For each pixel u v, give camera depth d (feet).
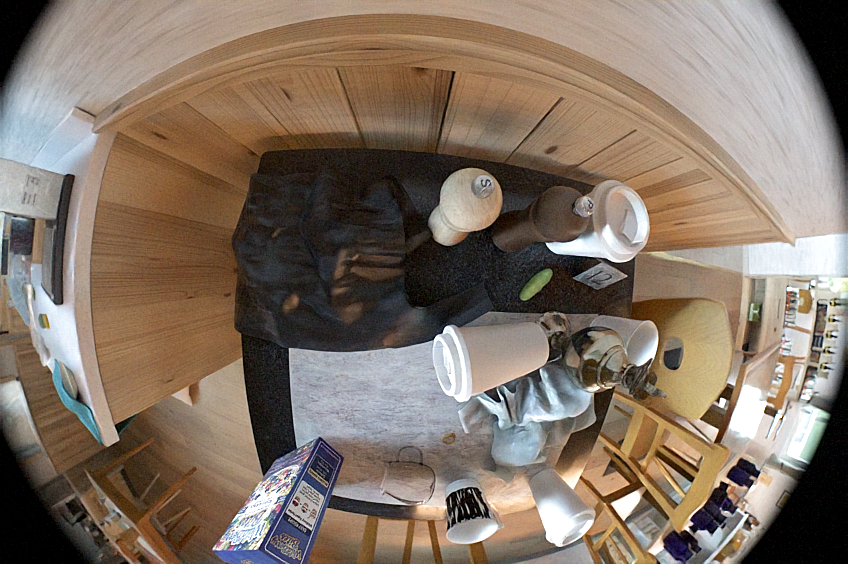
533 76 0.545
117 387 0.681
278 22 0.422
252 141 1.111
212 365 1.770
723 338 0.677
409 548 1.118
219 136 0.990
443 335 0.793
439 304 0.941
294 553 0.331
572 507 0.579
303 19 0.431
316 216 0.883
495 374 0.681
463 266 0.970
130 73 0.357
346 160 0.987
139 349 0.946
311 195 0.949
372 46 0.473
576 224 0.505
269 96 0.732
